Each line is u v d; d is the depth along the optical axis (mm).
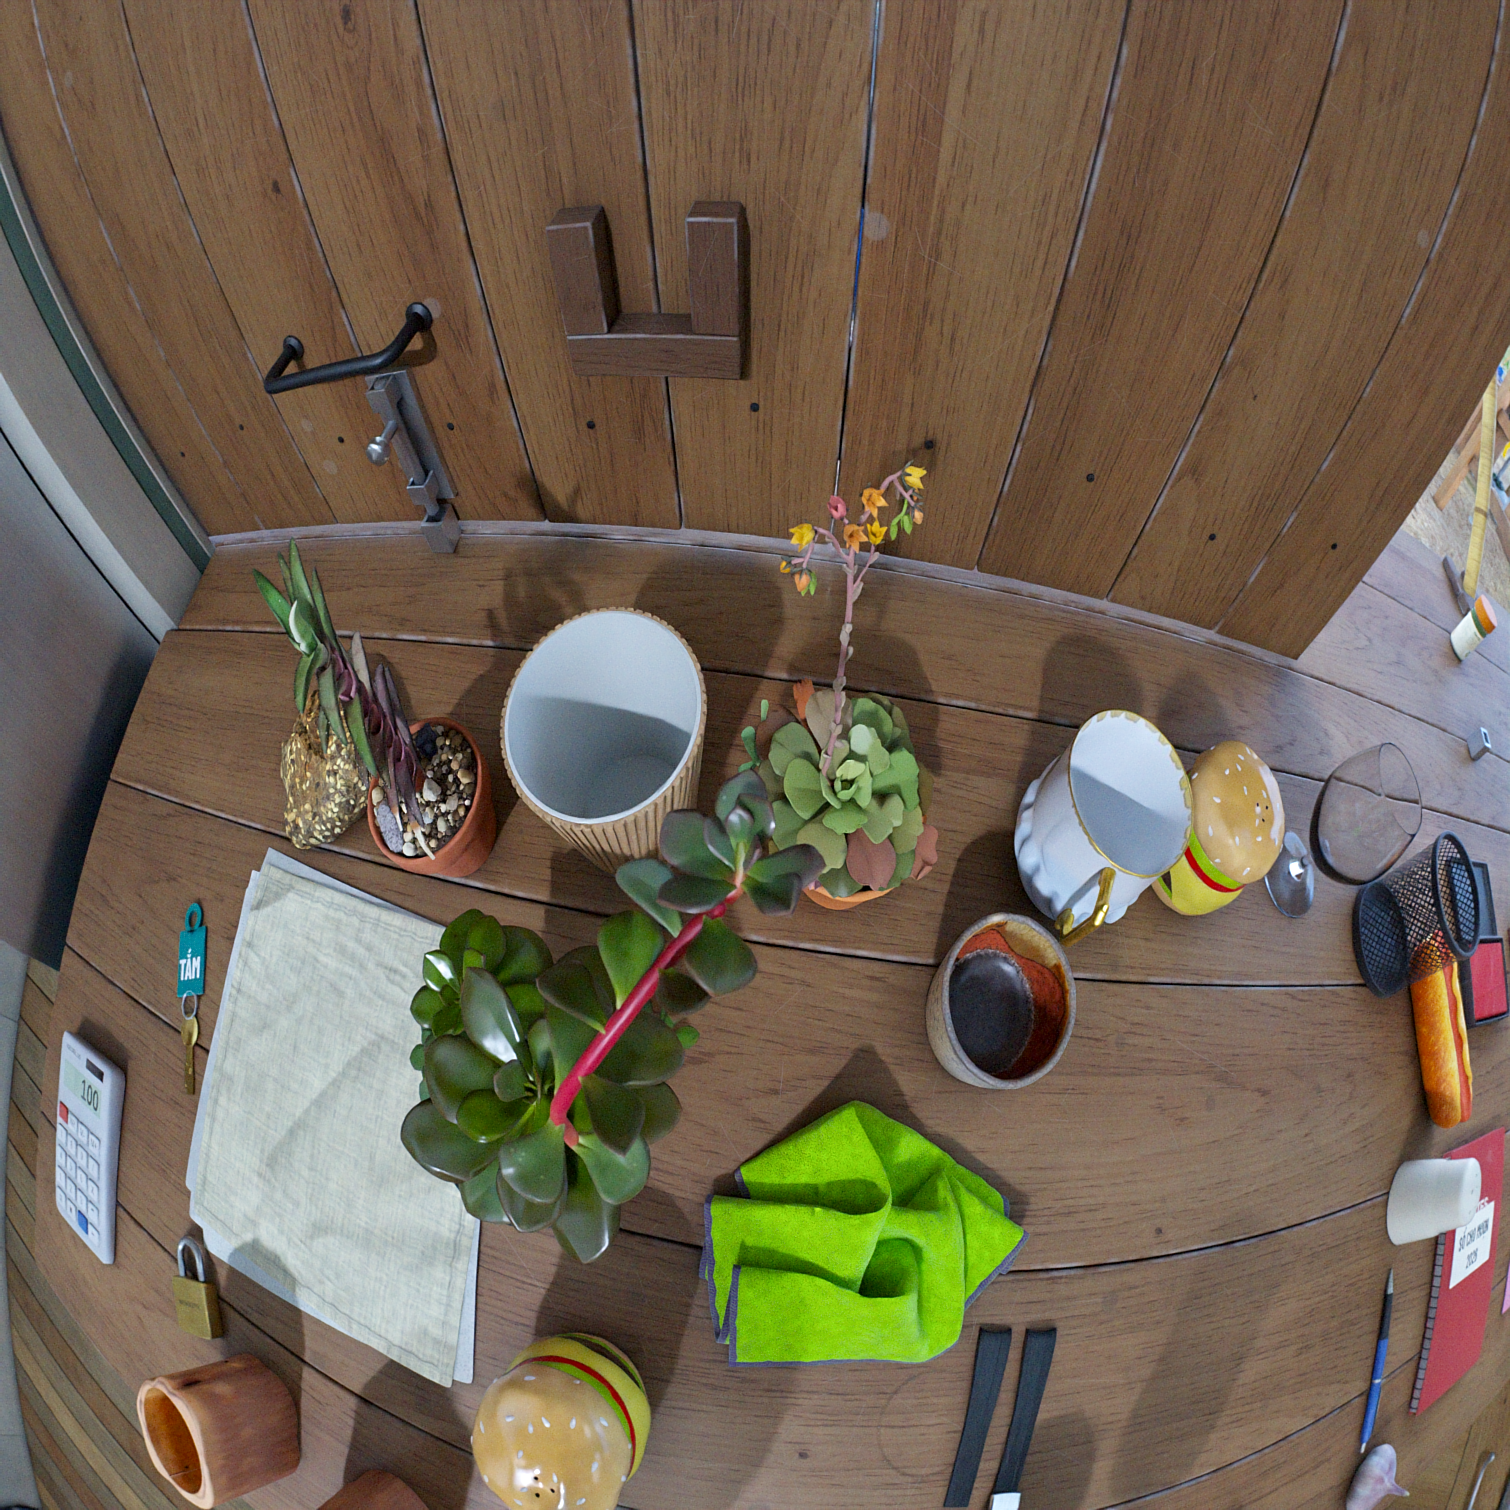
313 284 303
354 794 384
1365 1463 162
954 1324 273
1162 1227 294
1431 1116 274
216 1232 284
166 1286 261
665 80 219
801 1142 314
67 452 294
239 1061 331
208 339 322
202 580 505
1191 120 171
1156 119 179
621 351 331
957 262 278
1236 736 417
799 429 389
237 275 283
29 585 311
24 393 222
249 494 468
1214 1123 314
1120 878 290
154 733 437
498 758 418
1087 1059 338
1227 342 257
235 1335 259
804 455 405
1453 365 173
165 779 418
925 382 344
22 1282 750
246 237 261
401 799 338
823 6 182
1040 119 203
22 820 327
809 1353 278
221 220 245
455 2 174
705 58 209
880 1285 285
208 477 446
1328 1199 278
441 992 250
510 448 426
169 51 126
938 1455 254
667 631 317
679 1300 296
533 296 325
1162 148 189
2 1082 992
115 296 260
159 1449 148
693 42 202
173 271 263
